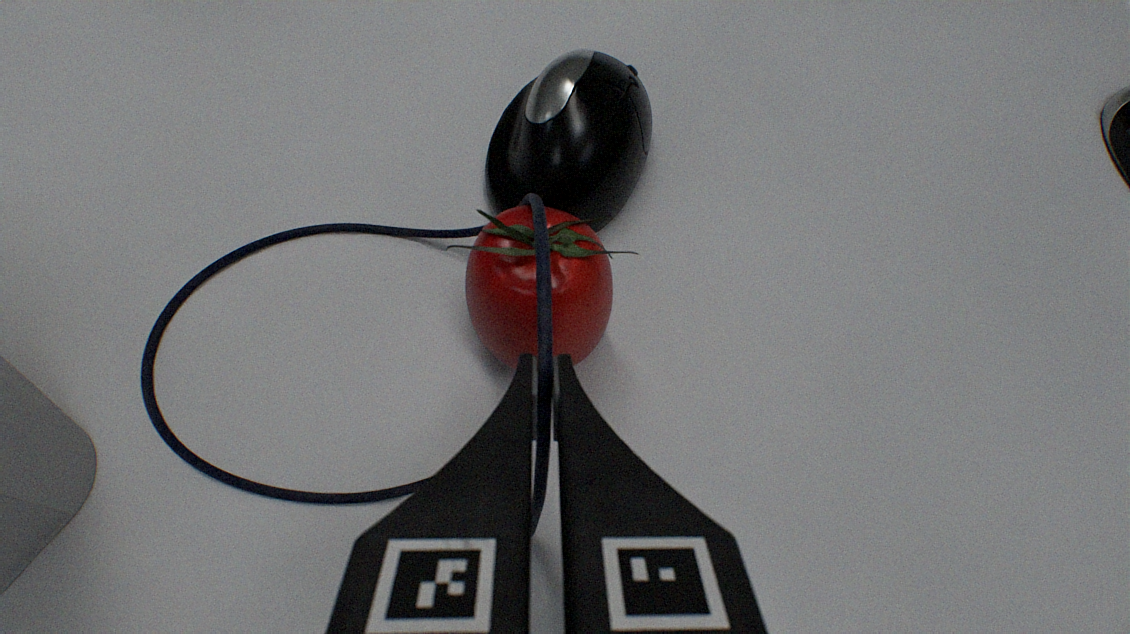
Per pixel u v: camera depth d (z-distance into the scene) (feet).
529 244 0.755
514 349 0.817
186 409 0.878
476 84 1.190
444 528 0.387
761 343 1.021
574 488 0.426
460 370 0.946
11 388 0.691
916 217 1.169
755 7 1.372
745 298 1.054
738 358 1.005
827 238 1.126
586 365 0.971
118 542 0.799
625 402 0.952
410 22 1.240
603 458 0.455
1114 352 1.088
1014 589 0.896
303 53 1.177
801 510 0.911
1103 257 1.177
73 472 0.778
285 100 1.125
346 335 0.950
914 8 1.430
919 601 0.875
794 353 1.019
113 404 0.870
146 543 0.802
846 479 0.939
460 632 0.327
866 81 1.310
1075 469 0.986
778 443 0.951
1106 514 0.960
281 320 0.949
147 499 0.824
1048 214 1.207
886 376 1.020
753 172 1.172
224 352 0.918
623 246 1.071
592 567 0.367
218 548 0.808
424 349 0.954
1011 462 0.979
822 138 1.228
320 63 1.171
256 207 1.026
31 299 0.921
